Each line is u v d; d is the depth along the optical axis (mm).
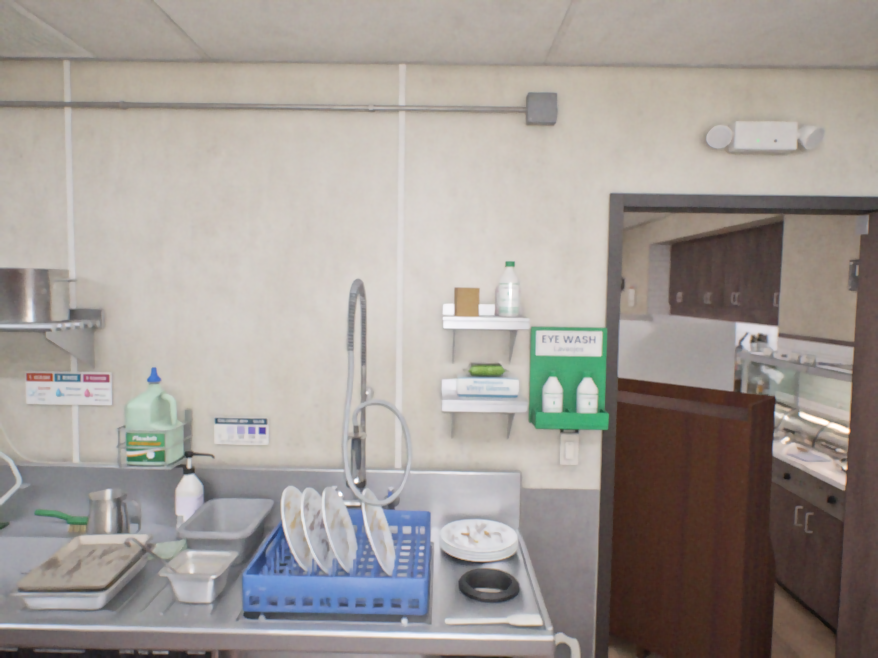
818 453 3500
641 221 7862
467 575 1807
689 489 2660
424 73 2137
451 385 2192
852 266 3877
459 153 2154
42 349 2218
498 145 2150
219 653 1572
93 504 1929
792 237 4582
